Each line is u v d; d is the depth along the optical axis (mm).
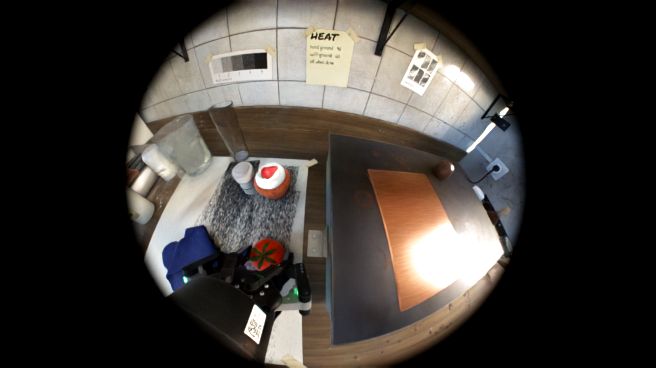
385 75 272
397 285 88
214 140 338
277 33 182
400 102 337
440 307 66
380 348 83
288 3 122
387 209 146
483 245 113
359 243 117
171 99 239
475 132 357
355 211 141
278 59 241
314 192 268
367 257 108
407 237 124
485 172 348
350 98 344
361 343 92
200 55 169
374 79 289
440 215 149
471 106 271
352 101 352
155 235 116
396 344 85
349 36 194
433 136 428
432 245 117
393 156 228
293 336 95
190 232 153
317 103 361
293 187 267
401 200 159
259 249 145
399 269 99
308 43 211
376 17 146
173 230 142
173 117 289
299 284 86
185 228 155
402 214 144
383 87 303
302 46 218
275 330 96
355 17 153
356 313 72
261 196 241
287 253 149
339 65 261
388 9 122
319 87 317
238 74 253
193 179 229
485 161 348
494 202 288
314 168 314
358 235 123
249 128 402
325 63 257
